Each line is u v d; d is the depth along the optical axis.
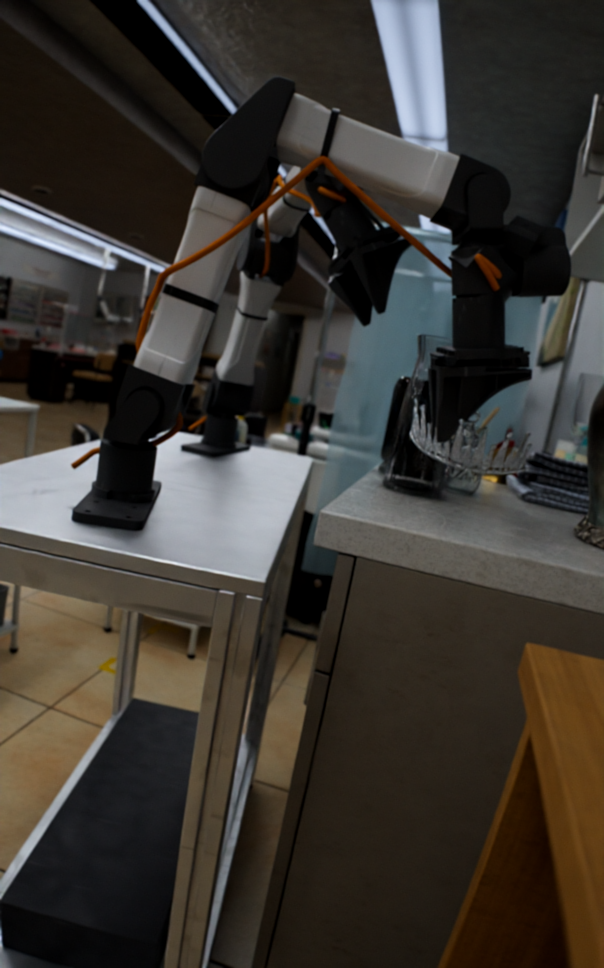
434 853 0.611
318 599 2.492
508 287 0.615
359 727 0.611
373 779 0.615
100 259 10.490
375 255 0.778
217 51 2.536
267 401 14.139
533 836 0.345
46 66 2.546
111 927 0.745
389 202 4.391
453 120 2.827
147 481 0.654
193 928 0.582
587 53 1.993
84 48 2.624
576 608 0.548
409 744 0.601
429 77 2.352
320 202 0.786
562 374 1.805
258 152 0.565
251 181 0.570
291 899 0.660
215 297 0.622
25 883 0.780
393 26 2.024
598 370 1.927
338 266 0.786
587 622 0.546
